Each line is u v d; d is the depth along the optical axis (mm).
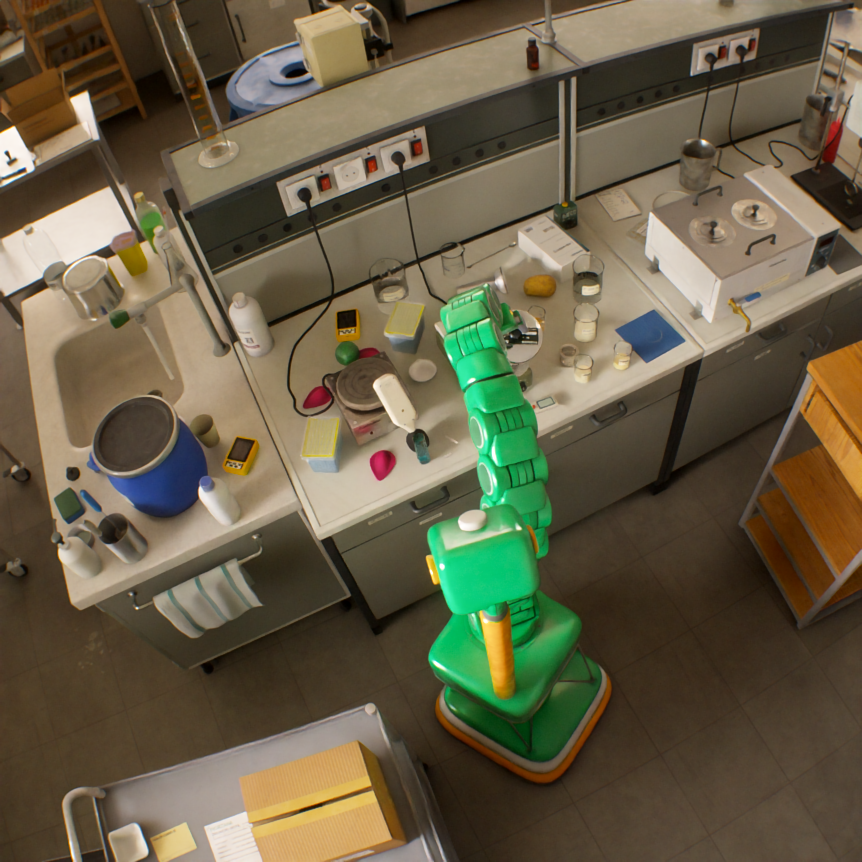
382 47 2236
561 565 2789
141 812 1640
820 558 2404
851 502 2267
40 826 2402
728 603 2622
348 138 1908
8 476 3311
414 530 2234
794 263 2126
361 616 2768
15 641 2838
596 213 2497
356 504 1994
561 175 2417
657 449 2581
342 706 2587
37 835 2382
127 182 4475
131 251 2510
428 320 2312
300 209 2081
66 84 4837
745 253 2057
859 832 2097
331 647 2713
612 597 2696
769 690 2426
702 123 2458
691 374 2278
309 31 2063
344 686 2627
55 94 3195
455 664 1808
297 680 2656
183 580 2131
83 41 4562
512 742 2215
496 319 1388
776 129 2689
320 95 2051
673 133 2485
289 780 1457
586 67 1991
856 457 1886
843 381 1927
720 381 2408
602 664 2565
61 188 4573
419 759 2295
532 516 1334
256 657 2719
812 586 2355
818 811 2166
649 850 2192
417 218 2311
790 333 2393
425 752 2468
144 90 5152
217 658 2723
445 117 1940
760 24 2102
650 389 2227
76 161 4733
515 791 2360
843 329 2576
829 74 2867
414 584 2525
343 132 1927
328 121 1967
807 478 2336
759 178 2222
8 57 4029
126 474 1818
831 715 2338
